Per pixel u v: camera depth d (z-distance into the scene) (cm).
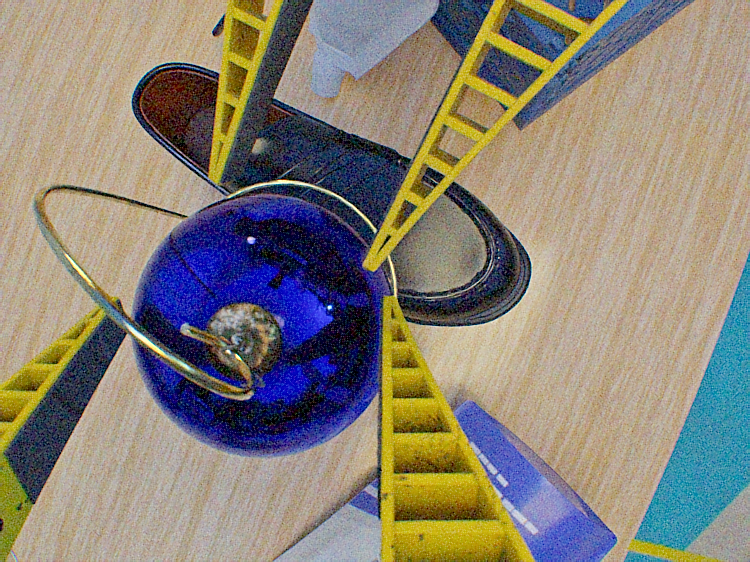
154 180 44.8
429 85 43.5
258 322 16.6
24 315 45.4
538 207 42.7
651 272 42.0
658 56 42.3
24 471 13.1
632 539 41.6
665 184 42.1
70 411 15.4
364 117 43.8
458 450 12.7
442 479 11.8
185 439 44.2
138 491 44.4
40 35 45.9
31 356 45.3
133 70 45.2
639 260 42.1
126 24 45.4
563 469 42.2
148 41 45.2
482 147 15.3
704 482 41.6
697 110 42.0
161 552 44.2
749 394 41.5
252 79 16.5
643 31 39.0
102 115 45.3
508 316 42.7
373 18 32.9
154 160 44.9
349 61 39.1
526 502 33.6
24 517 13.1
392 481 11.7
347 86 43.9
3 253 45.7
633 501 41.7
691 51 42.1
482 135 15.2
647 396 41.8
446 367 42.9
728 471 41.5
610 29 29.9
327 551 39.1
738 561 41.2
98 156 45.2
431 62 43.5
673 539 41.7
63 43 45.7
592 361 42.2
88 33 45.6
